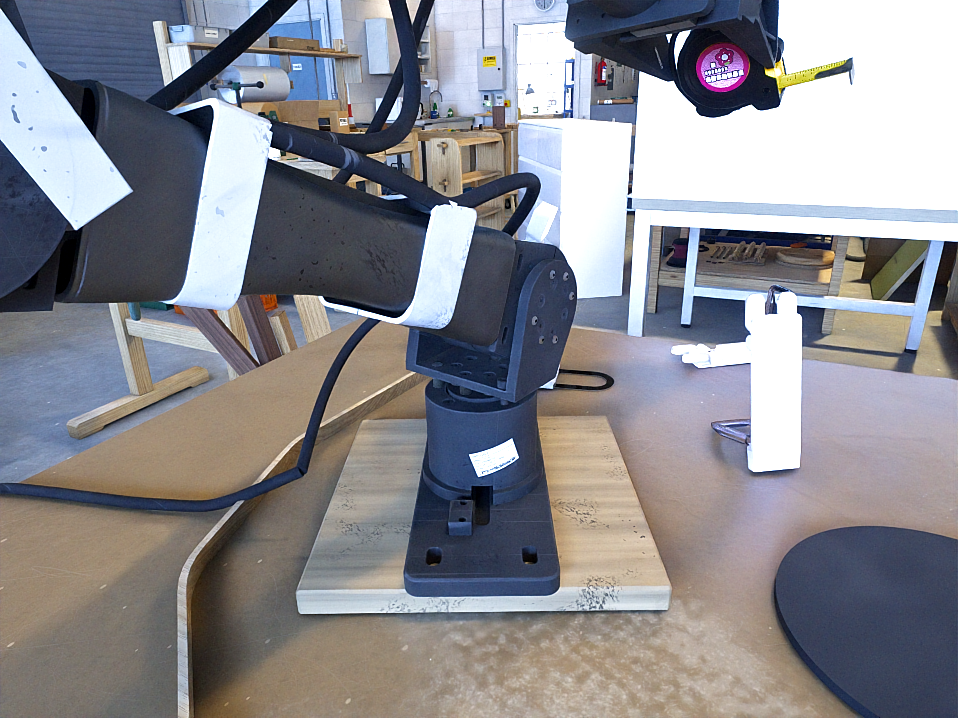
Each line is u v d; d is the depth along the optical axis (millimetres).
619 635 302
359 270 236
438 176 4346
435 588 304
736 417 501
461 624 311
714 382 562
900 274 3524
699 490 410
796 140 1723
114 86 6541
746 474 426
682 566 345
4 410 2641
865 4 1565
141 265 174
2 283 145
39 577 349
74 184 152
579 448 432
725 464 438
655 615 313
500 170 4844
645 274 2036
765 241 4055
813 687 273
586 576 316
